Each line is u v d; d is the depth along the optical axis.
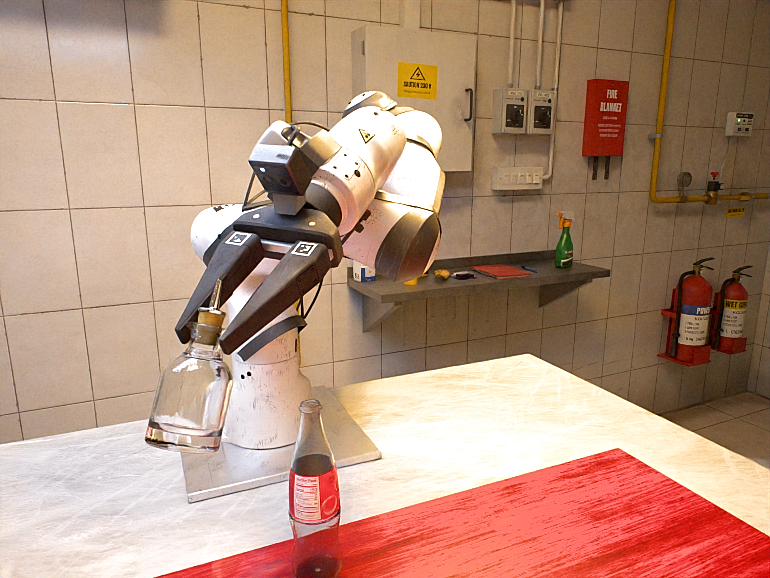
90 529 0.719
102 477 0.839
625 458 0.890
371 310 1.988
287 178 0.487
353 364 2.101
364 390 1.159
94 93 1.566
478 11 2.028
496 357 2.398
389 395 1.134
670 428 0.992
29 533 0.712
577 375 2.636
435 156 0.902
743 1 2.608
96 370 1.716
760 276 3.106
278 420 0.898
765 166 2.927
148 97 1.626
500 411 1.061
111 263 1.673
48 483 0.823
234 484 0.796
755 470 0.857
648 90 2.464
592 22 2.258
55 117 1.538
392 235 0.651
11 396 1.630
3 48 1.458
